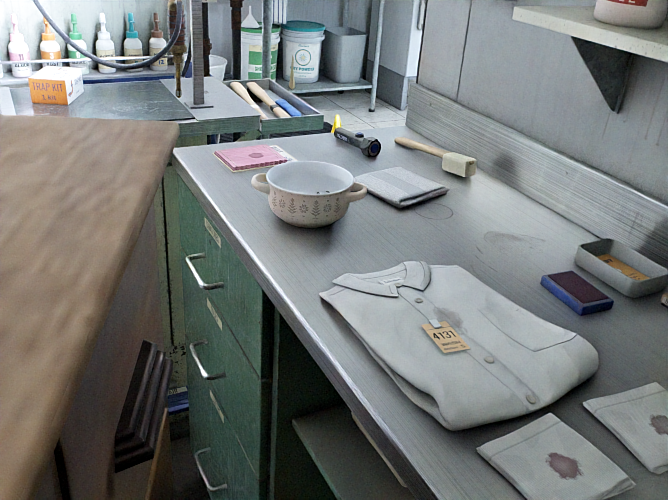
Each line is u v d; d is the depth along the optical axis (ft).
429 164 4.355
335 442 3.381
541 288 3.035
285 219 3.383
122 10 5.421
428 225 3.541
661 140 3.186
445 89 4.639
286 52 14.785
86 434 1.242
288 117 4.991
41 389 0.887
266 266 3.046
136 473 1.732
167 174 4.917
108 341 1.399
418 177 3.993
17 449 0.793
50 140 1.707
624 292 3.011
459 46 4.428
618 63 3.231
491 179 4.192
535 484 1.967
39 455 0.799
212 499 4.977
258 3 15.179
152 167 1.594
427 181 3.936
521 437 2.139
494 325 2.649
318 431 3.442
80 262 1.183
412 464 2.045
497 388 2.281
